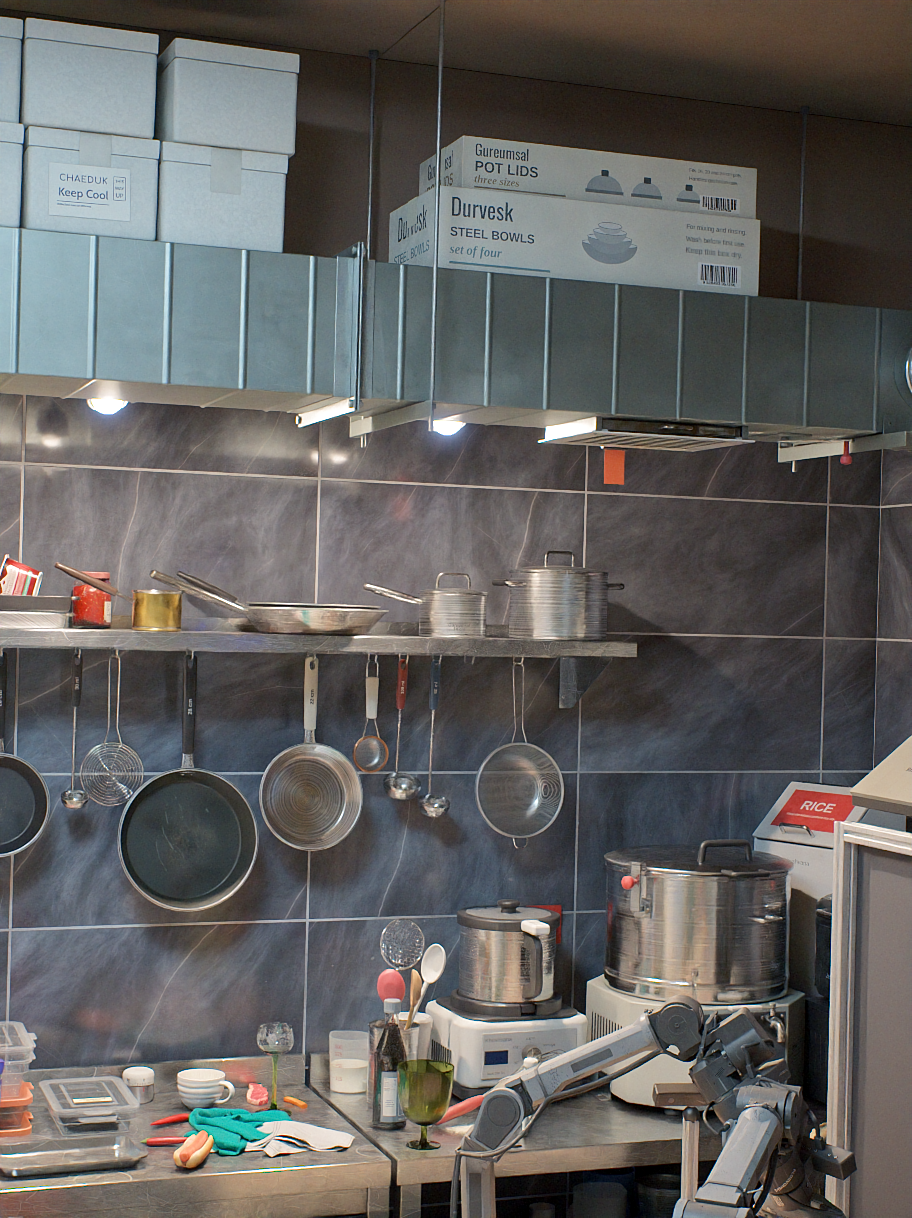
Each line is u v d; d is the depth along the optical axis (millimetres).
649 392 3239
